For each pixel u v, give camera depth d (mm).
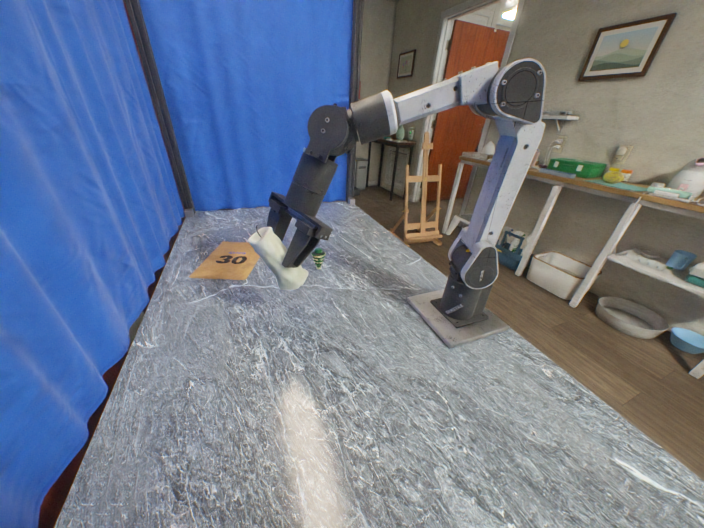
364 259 777
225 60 870
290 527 271
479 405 396
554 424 376
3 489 242
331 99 1046
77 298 365
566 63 1885
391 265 753
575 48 1825
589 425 377
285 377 423
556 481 316
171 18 784
